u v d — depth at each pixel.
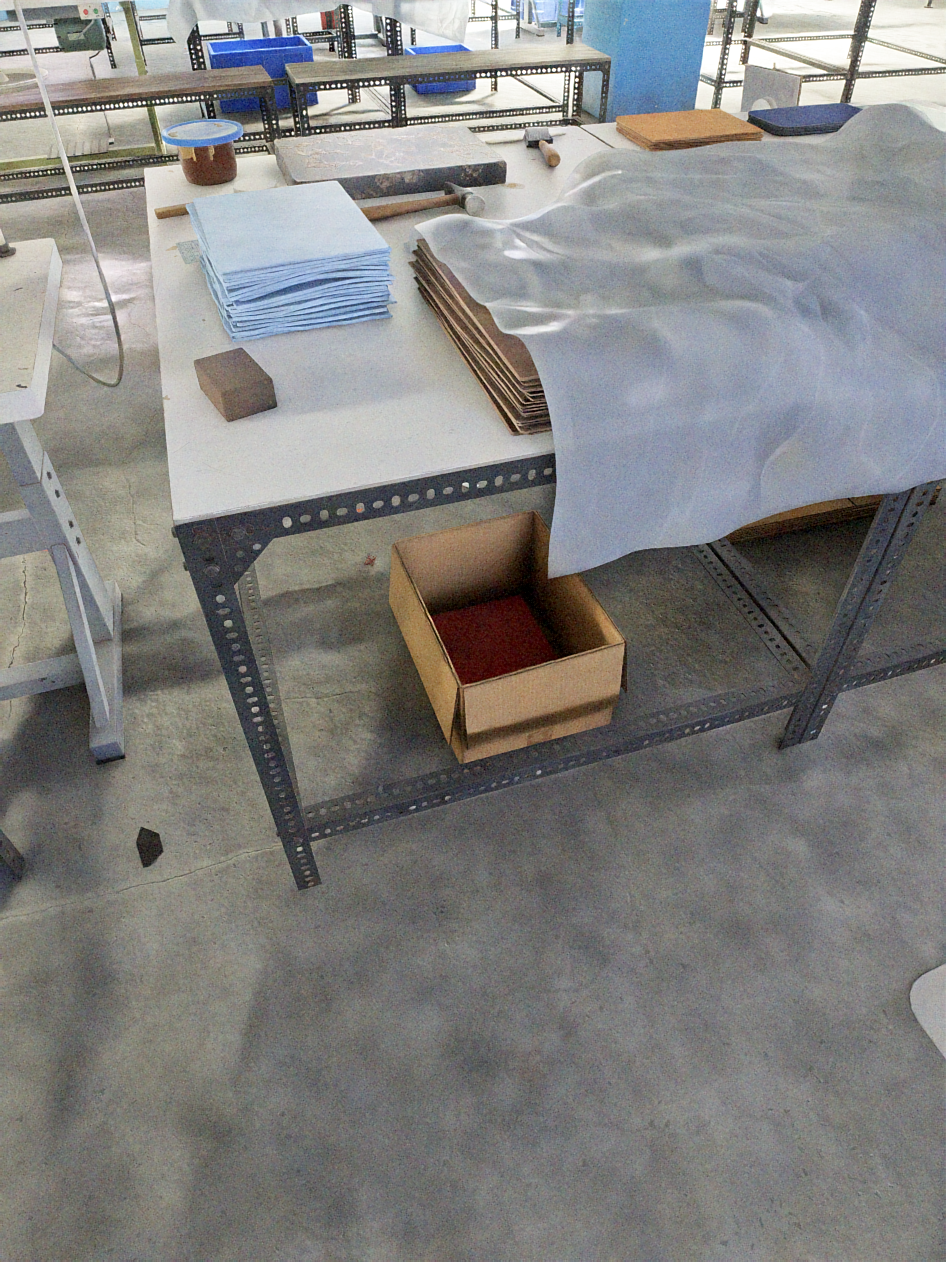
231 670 0.944
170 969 1.232
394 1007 1.192
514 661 1.590
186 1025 1.174
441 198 1.388
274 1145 1.065
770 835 1.390
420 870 1.348
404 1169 1.045
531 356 0.873
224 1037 1.162
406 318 1.102
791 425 0.934
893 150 1.277
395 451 0.870
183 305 1.139
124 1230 0.997
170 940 1.264
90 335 2.765
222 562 0.837
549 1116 1.088
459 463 0.853
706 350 0.858
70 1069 1.130
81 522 2.022
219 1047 1.152
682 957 1.242
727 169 1.279
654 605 1.797
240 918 1.290
